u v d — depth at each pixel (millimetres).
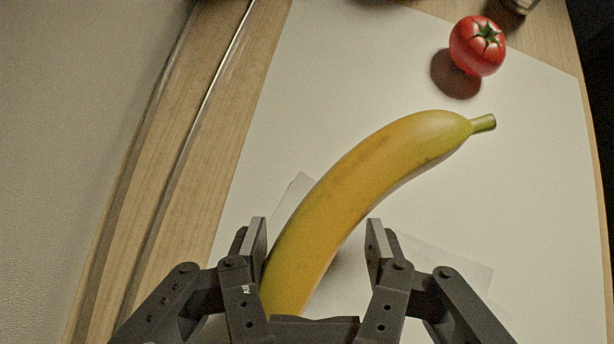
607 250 247
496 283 230
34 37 127
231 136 253
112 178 231
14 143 130
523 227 247
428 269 228
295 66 279
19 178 138
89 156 196
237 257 132
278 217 234
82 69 168
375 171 157
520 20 337
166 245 222
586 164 276
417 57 295
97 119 196
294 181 240
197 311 124
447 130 163
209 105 252
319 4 307
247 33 289
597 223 255
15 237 141
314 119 263
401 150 159
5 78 117
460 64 274
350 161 160
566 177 268
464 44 260
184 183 238
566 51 330
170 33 264
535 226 248
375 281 137
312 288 150
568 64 323
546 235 246
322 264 151
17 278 146
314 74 278
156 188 235
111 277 210
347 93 274
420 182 252
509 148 271
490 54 254
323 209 154
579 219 254
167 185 236
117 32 191
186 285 115
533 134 280
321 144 256
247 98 266
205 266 220
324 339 94
